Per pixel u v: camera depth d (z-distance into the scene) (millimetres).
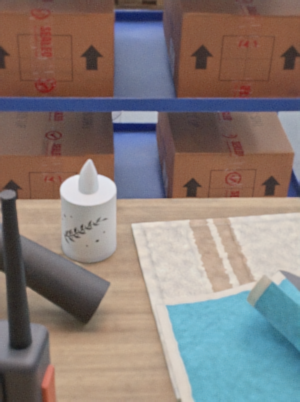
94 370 523
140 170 2024
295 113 2654
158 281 596
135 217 671
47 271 537
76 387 510
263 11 1564
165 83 1705
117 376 519
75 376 518
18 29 1513
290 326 495
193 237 644
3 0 1545
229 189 1794
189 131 1811
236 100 1596
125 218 669
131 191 1940
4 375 374
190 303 573
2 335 386
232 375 503
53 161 1708
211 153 1734
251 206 692
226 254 627
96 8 1529
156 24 1987
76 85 1593
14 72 1567
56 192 1756
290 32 1566
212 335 537
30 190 1748
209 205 691
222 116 1879
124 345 543
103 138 1769
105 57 1560
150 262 614
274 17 1545
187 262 616
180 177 1763
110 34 1532
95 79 1587
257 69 1608
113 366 527
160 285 592
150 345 544
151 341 548
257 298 506
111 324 560
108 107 1584
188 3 1570
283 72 1618
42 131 1787
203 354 520
